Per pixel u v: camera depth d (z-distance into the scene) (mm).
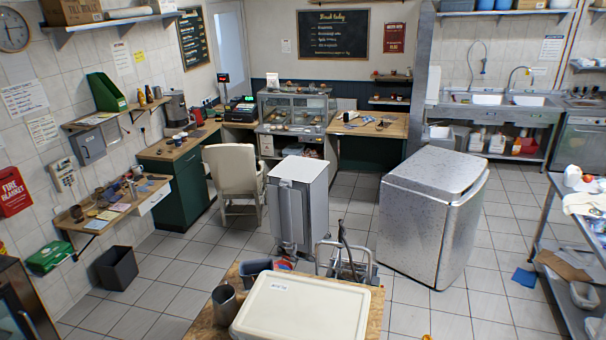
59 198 2866
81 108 2978
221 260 3506
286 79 5852
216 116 4569
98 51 3084
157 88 3571
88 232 2743
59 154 2830
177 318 2909
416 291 3048
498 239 3601
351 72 5499
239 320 1713
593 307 2463
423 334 2677
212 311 2055
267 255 3541
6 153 2458
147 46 3638
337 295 1837
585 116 4281
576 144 4444
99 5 2785
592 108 4259
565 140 4461
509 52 4769
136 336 2775
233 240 3776
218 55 4964
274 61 5784
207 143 4501
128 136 3507
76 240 3056
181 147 3714
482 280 3126
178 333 2782
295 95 4025
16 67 2464
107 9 3032
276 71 5850
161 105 3927
